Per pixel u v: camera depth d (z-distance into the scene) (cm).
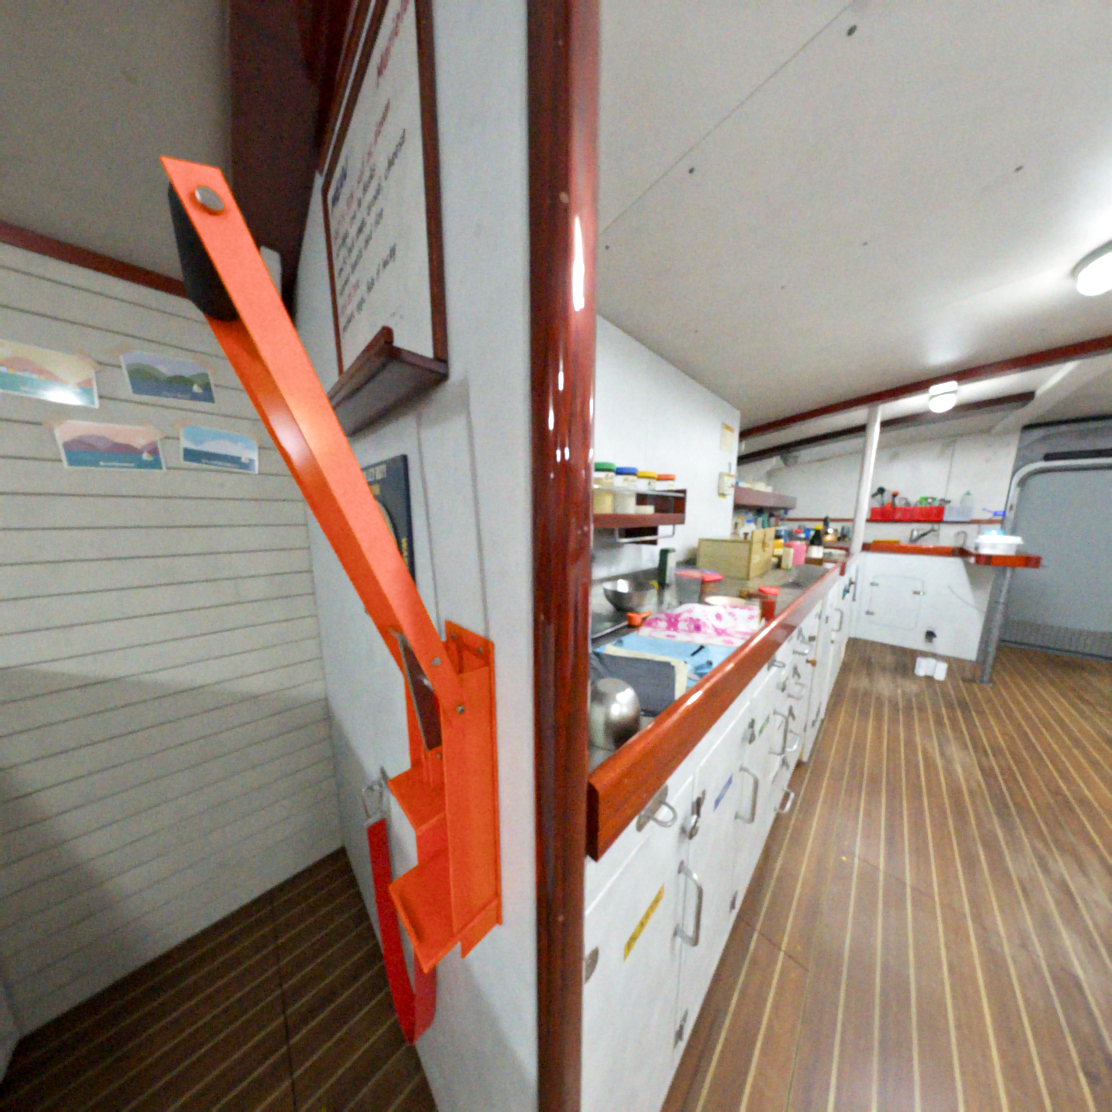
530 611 28.6
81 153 56.8
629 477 94.9
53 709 75.7
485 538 32.4
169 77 49.5
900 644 314.1
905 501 347.0
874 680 248.4
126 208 65.4
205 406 86.9
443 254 32.3
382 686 63.9
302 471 29.3
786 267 96.9
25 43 45.2
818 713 180.8
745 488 271.0
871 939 96.5
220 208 16.8
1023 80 58.1
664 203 75.3
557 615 24.7
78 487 74.8
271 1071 73.3
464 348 31.4
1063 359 156.1
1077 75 57.9
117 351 76.3
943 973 89.4
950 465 326.4
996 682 246.0
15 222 65.4
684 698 46.7
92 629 78.3
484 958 43.5
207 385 86.6
